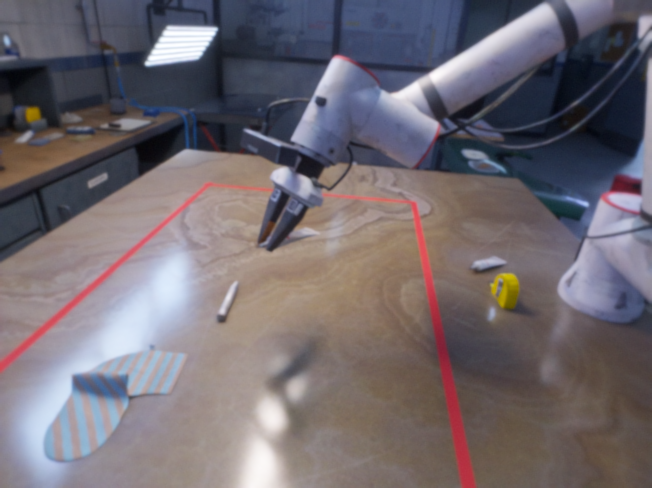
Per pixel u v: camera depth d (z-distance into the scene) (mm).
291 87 4272
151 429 524
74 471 470
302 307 772
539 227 1181
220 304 765
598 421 578
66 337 662
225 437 520
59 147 1651
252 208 1175
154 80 3099
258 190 1306
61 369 602
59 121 1910
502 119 6889
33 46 1986
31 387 570
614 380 652
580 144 6689
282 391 591
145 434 517
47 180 1414
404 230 1106
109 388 560
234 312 746
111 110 2197
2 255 1296
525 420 572
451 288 863
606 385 641
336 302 793
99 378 560
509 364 670
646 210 625
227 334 692
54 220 1475
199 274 851
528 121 6858
